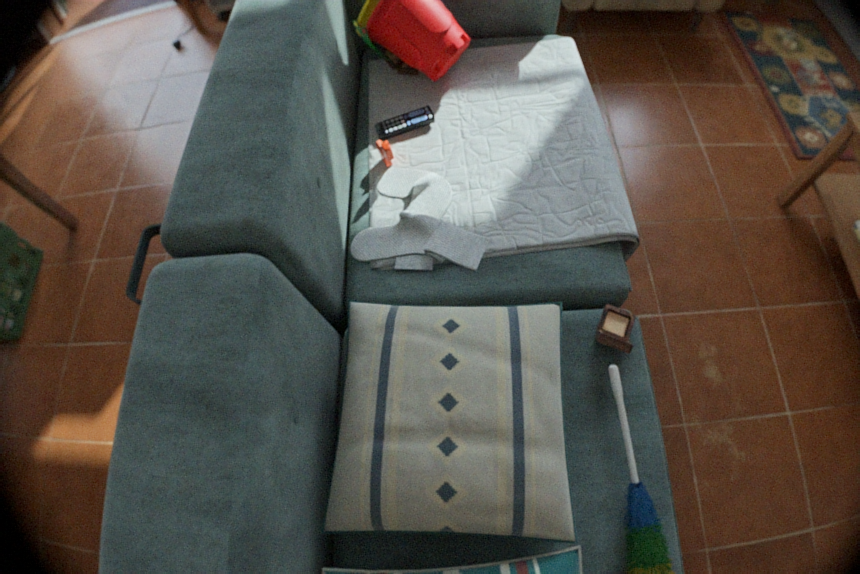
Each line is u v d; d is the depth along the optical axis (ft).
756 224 4.541
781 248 4.408
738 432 3.701
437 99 3.610
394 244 3.042
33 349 4.422
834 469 3.483
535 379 2.204
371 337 2.400
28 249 4.906
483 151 3.356
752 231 4.509
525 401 2.156
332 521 2.124
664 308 4.219
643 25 5.966
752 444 3.648
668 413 3.817
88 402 4.142
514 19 3.872
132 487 1.517
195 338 1.752
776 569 3.207
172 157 5.422
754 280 4.279
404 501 2.038
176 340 1.753
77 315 4.563
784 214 4.575
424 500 2.027
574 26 5.999
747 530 3.366
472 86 3.651
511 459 2.034
